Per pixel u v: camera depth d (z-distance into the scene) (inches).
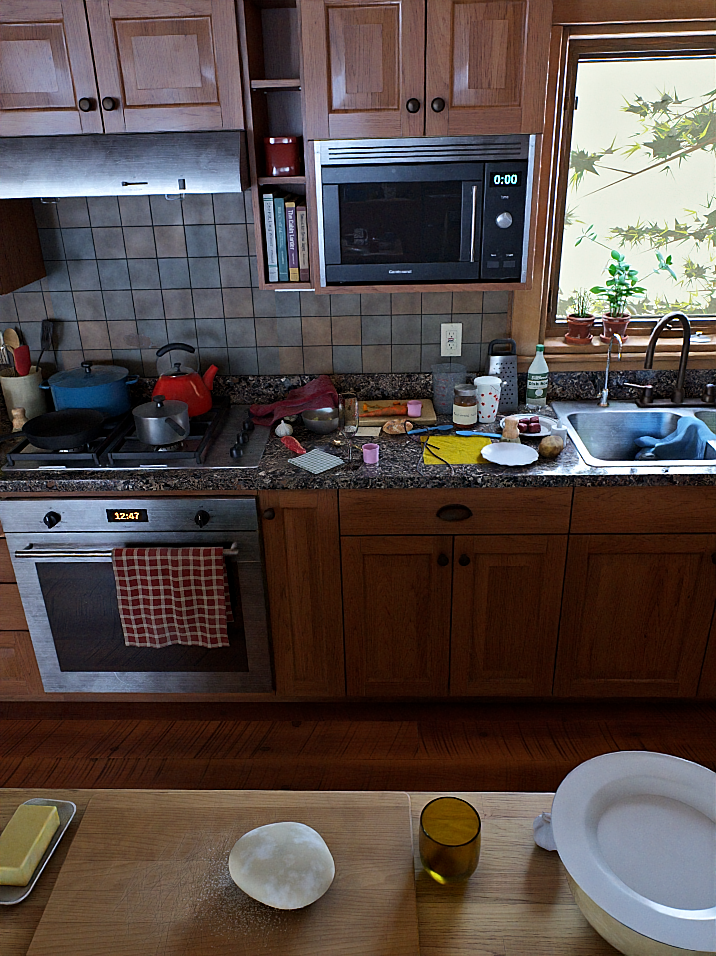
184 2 74.91
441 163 78.10
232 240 97.11
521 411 97.77
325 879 35.94
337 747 95.11
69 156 78.03
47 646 94.34
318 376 103.94
